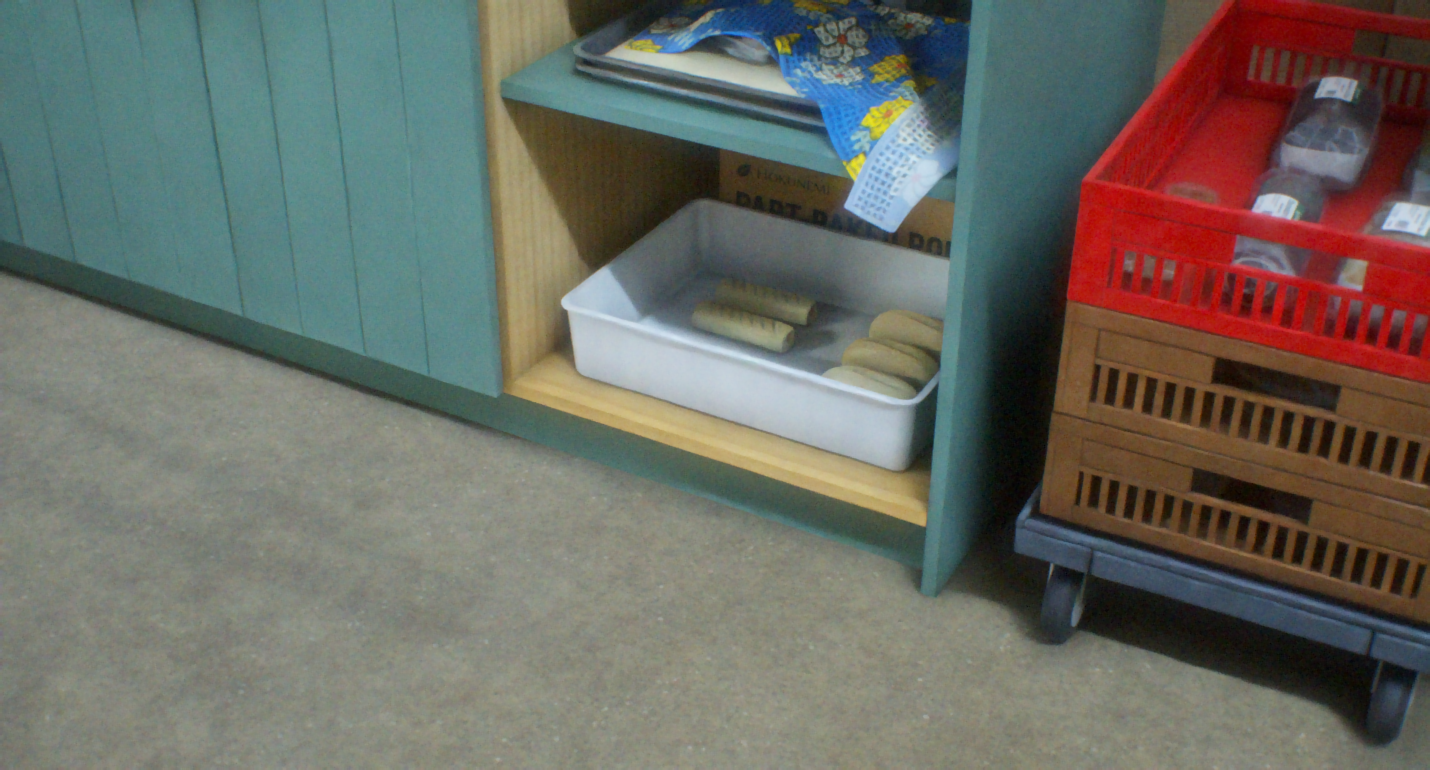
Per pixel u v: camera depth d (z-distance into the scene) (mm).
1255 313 1548
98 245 2312
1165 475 1668
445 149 1926
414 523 2016
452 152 1923
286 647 1828
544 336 2113
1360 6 2128
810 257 2233
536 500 2057
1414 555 1588
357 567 1945
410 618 1870
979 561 1964
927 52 1902
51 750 1695
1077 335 1638
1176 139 1892
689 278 2293
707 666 1808
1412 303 1477
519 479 2094
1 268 2540
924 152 1691
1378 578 1673
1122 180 1688
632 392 2060
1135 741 1719
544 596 1904
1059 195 1916
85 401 2234
